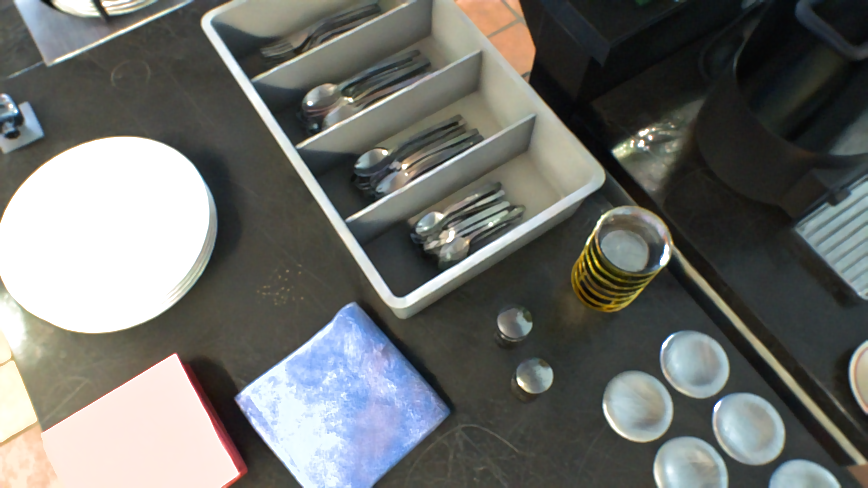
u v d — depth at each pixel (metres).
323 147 0.841
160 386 0.730
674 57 0.964
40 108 0.946
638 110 0.924
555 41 0.866
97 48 0.993
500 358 0.794
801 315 0.798
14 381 1.676
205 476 0.691
